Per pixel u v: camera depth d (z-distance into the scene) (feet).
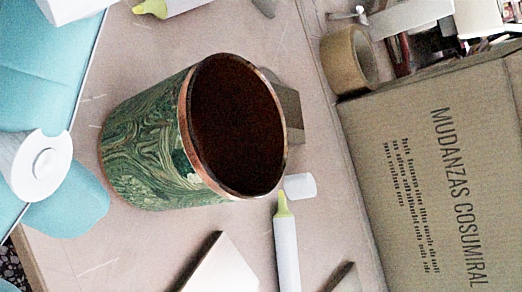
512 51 1.236
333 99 1.674
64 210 0.309
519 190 1.321
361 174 1.690
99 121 0.742
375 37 2.344
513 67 1.226
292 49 1.460
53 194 0.296
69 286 0.625
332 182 1.505
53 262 0.613
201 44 1.038
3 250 2.473
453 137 1.418
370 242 1.704
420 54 3.731
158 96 0.608
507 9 7.214
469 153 1.397
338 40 1.606
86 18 0.169
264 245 1.085
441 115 1.422
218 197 0.604
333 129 1.611
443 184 1.489
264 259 1.072
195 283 0.816
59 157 0.184
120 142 0.655
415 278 1.670
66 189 0.305
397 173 1.591
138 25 0.869
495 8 2.767
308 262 1.252
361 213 1.681
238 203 1.032
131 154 0.635
